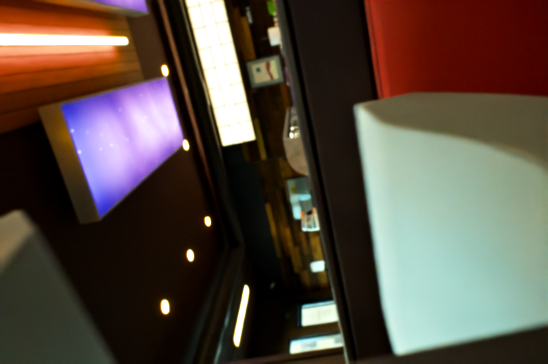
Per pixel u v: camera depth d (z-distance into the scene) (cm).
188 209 642.0
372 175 8.7
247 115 791.3
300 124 86.1
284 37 81.3
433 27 76.0
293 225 986.6
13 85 306.7
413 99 7.9
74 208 328.9
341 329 99.7
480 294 5.8
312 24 80.5
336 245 93.8
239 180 961.5
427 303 7.3
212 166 758.3
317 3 79.3
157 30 658.3
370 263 94.4
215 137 750.5
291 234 993.8
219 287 657.4
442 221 6.0
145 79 568.8
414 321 8.0
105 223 398.4
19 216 7.4
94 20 451.3
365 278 95.6
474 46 76.6
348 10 79.4
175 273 544.0
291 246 1002.5
